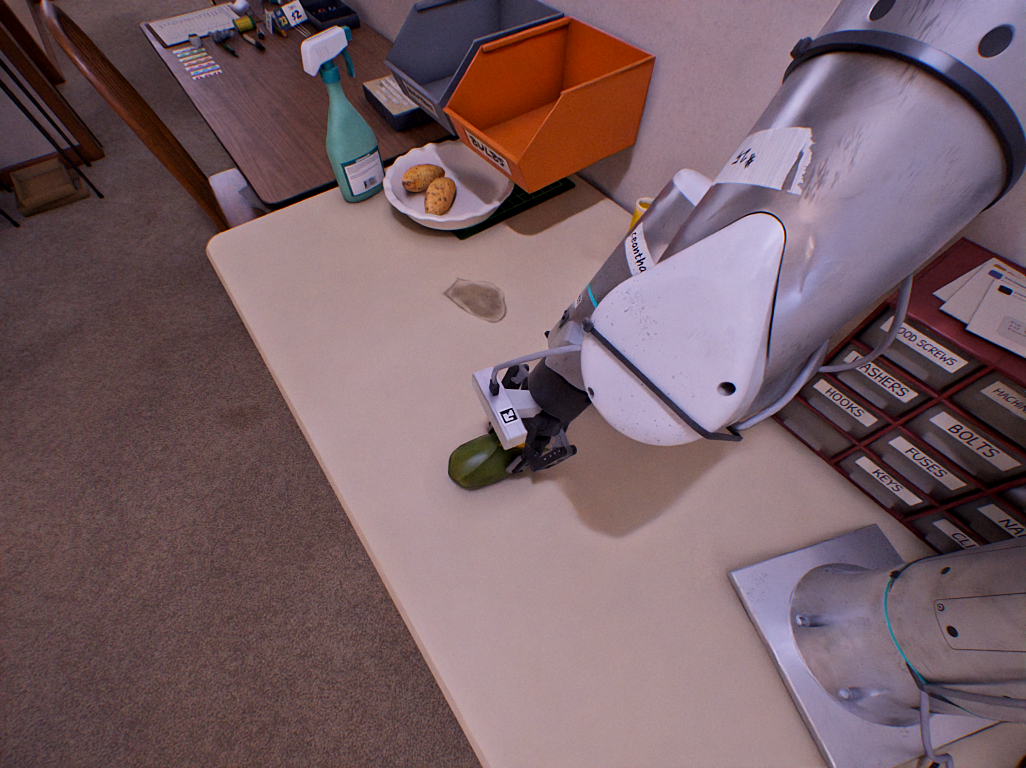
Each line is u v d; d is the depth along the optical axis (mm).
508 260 812
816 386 549
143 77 2827
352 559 1256
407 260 816
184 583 1229
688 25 627
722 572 525
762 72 582
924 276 448
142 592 1220
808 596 479
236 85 1184
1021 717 306
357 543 1279
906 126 157
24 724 1068
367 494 583
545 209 887
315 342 719
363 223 874
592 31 719
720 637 490
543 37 738
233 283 793
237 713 1074
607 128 702
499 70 732
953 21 144
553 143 656
